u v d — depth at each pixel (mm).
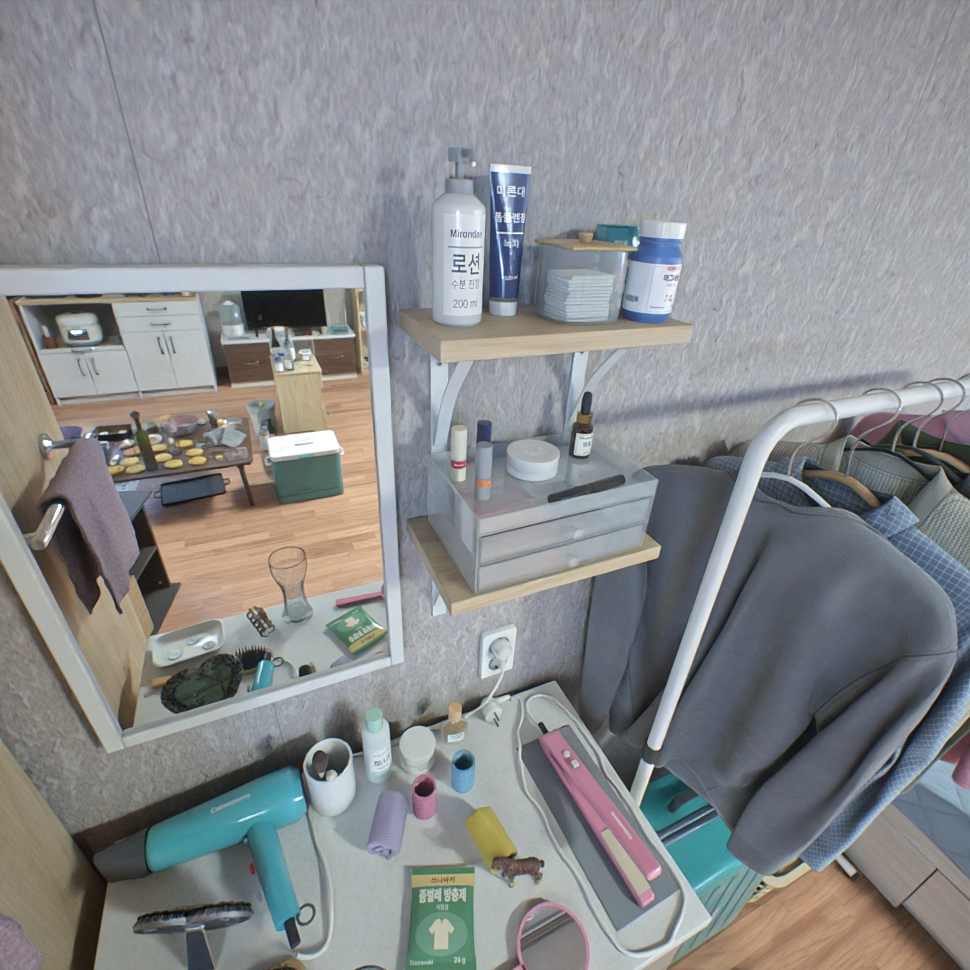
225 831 750
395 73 489
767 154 705
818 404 617
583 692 1086
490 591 620
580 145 593
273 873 709
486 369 683
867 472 807
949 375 1205
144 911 713
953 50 752
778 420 597
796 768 764
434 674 944
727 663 820
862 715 671
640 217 670
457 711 904
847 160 768
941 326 1091
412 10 471
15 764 646
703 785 989
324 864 766
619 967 686
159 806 817
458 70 509
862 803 802
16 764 648
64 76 402
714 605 795
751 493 631
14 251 438
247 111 457
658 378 821
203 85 437
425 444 700
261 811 766
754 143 688
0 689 617
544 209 612
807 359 956
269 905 686
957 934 1331
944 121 812
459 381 603
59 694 652
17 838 623
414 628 864
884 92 736
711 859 1087
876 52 699
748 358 887
